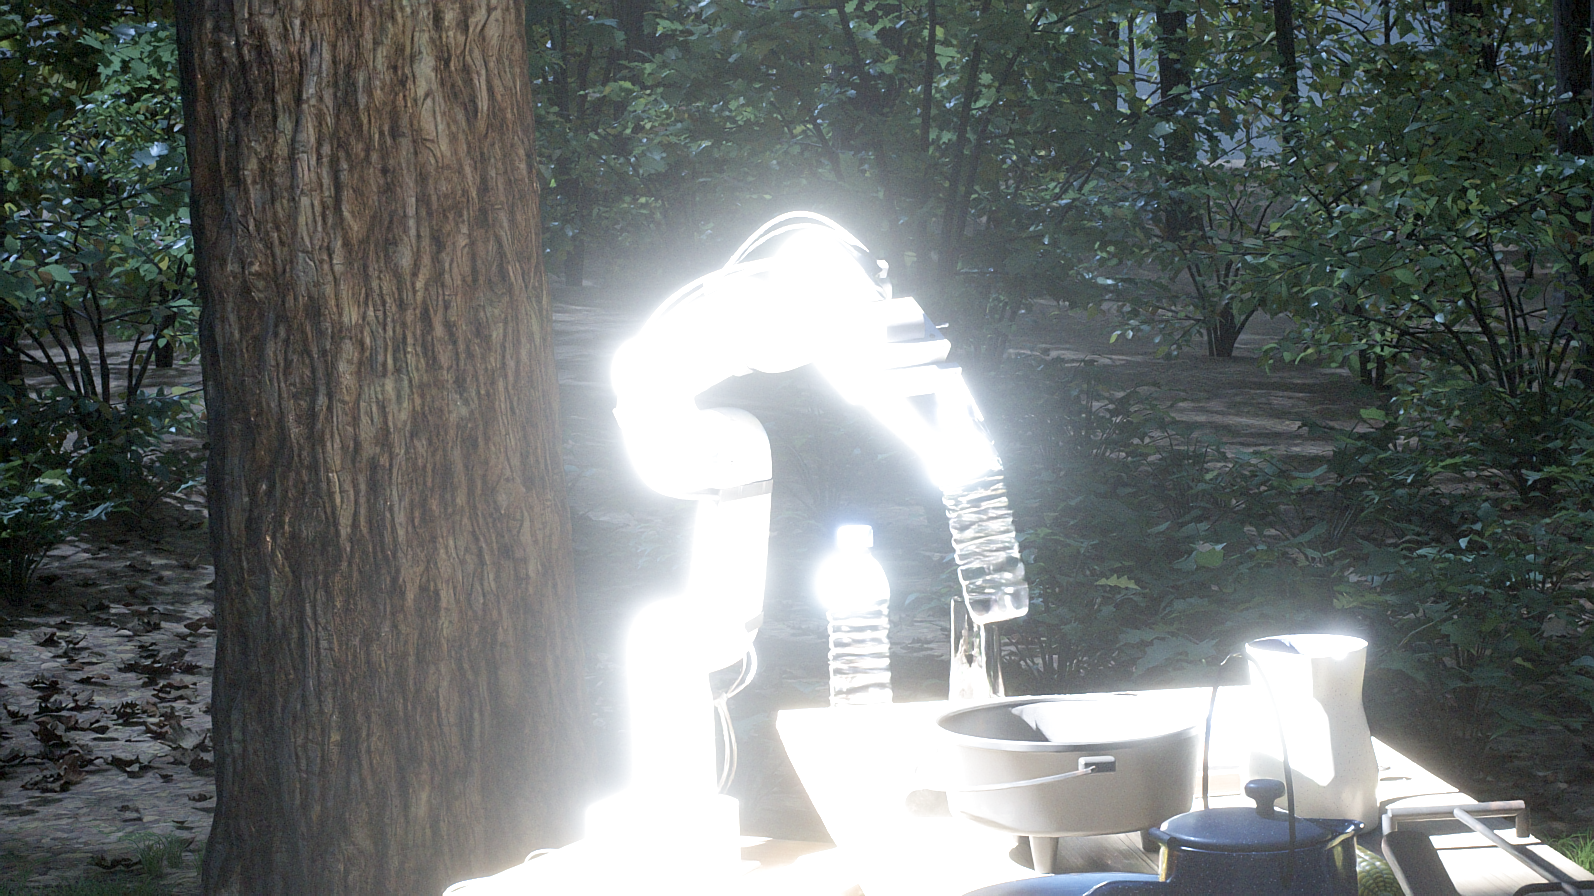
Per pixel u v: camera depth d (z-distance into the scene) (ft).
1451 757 21.737
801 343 10.643
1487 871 8.213
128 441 36.298
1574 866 8.233
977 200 42.042
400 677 15.006
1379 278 38.908
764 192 40.075
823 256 10.356
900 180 40.767
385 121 14.853
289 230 14.928
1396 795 9.202
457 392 15.066
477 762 15.161
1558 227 45.797
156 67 50.606
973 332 39.617
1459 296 40.635
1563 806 20.734
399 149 14.881
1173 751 8.301
